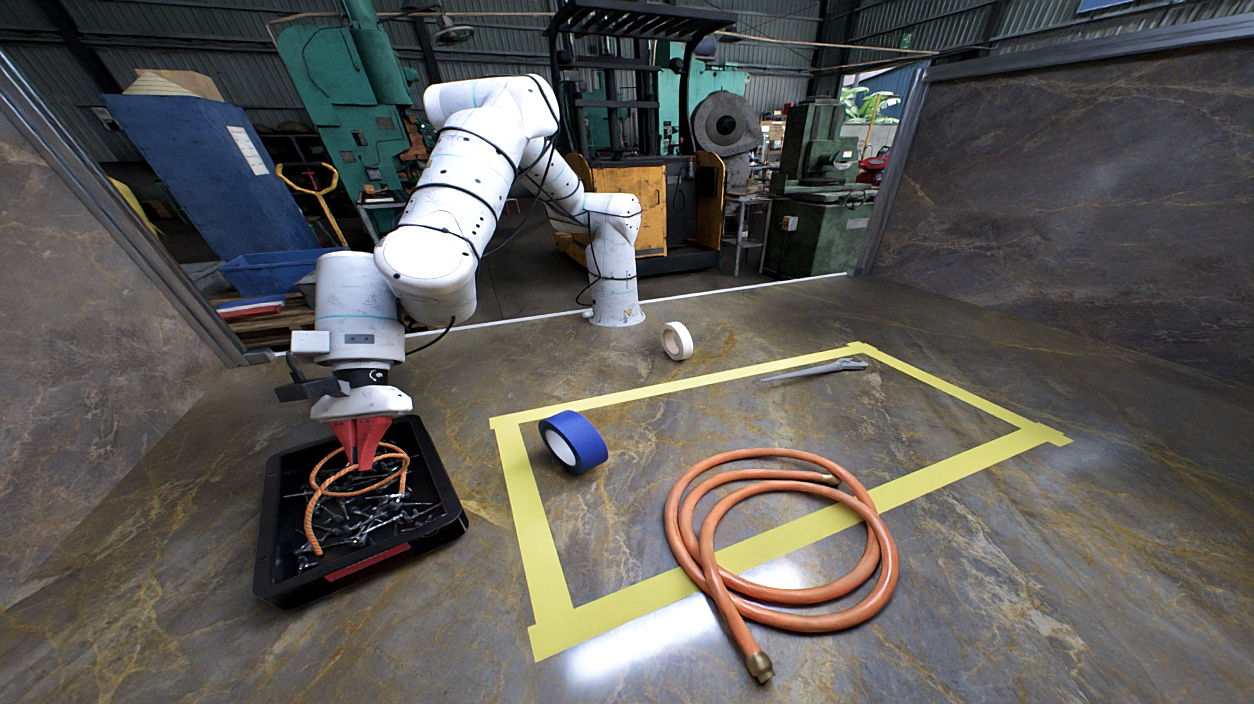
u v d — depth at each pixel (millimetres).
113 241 772
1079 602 454
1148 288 943
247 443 723
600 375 921
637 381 896
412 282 468
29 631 442
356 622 446
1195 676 390
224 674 403
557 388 874
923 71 1192
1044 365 935
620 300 1132
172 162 2873
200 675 402
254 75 7462
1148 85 858
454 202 518
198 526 563
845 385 869
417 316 605
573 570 497
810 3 9873
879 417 766
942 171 1263
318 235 5934
